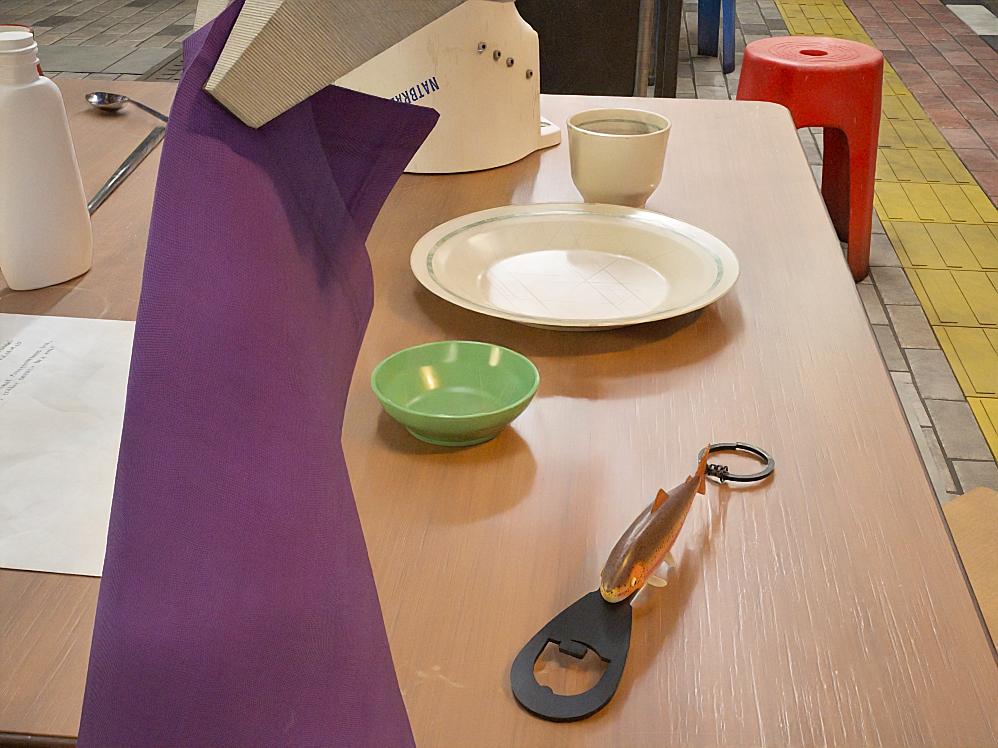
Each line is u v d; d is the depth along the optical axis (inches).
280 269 7.74
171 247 7.34
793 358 24.78
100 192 32.67
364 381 23.80
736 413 22.76
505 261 28.81
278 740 8.06
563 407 22.92
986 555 37.61
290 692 8.06
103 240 30.29
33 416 22.45
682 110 41.02
